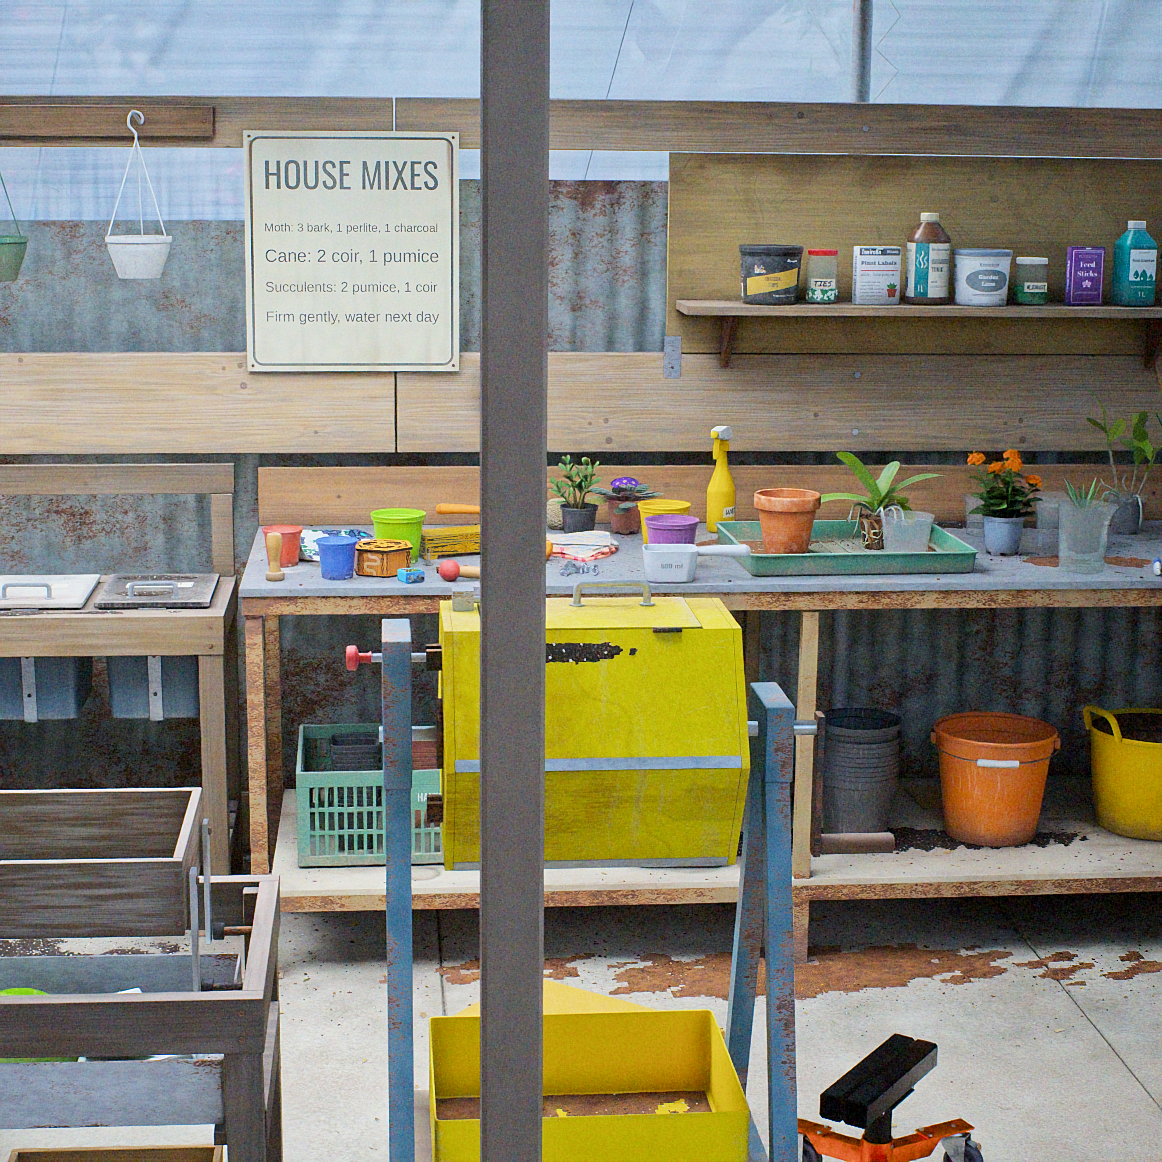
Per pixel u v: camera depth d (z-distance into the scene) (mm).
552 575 4527
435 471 5089
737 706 2848
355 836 4645
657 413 5137
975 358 5179
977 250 5003
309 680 5314
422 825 4657
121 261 4785
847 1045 4239
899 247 4971
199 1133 3830
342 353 5025
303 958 4667
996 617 5438
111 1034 2845
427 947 4740
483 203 1589
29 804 3186
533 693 1667
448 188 4968
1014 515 4796
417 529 4619
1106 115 5086
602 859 2923
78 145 4887
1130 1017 4383
